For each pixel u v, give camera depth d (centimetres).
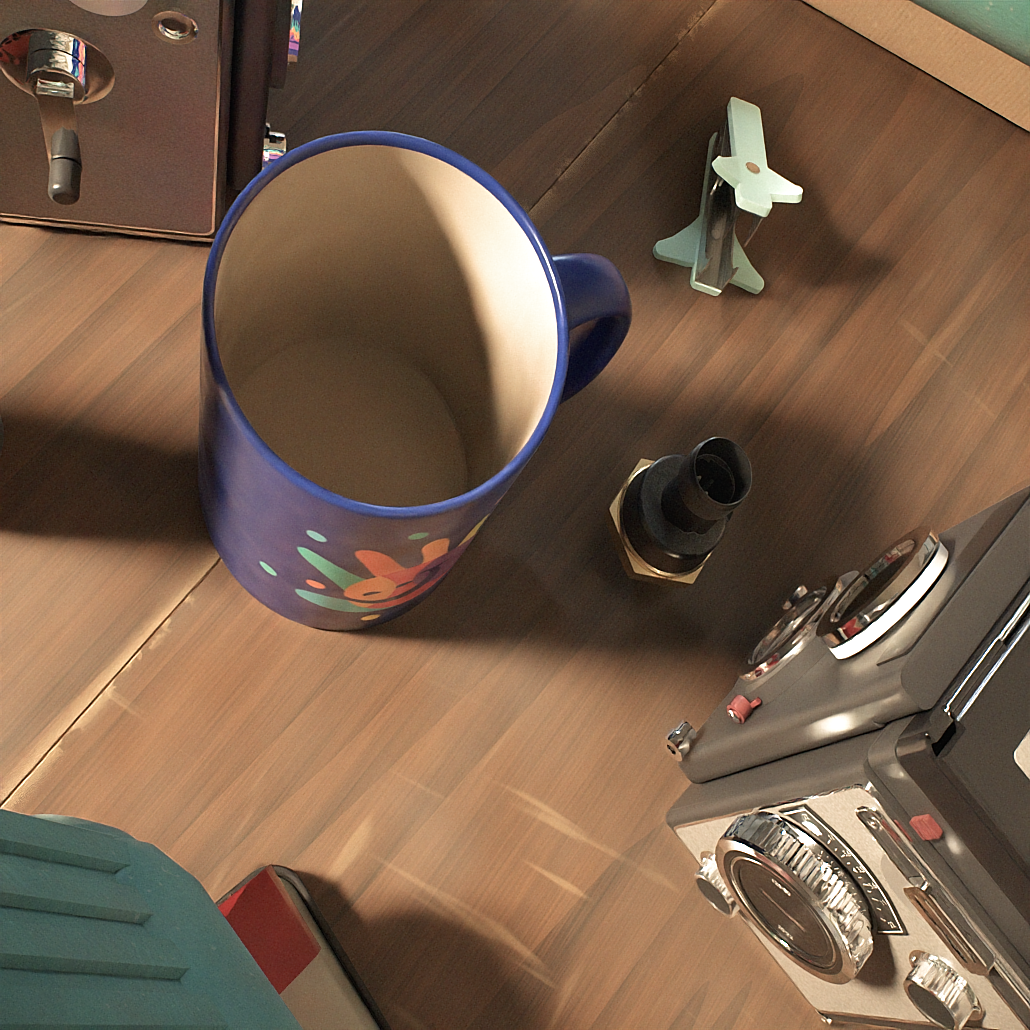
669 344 39.4
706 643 37.0
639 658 36.3
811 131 43.3
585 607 36.2
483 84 40.1
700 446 31.9
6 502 32.6
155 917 9.4
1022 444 42.1
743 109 40.4
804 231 42.0
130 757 31.7
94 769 31.4
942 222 43.8
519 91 40.4
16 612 31.9
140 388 34.4
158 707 32.2
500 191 27.5
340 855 32.5
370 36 39.4
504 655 35.2
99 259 35.0
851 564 39.0
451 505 25.2
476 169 27.4
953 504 40.7
